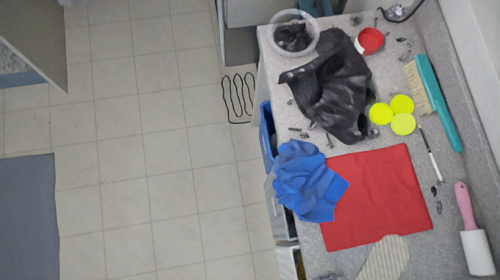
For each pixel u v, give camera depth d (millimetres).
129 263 1686
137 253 1699
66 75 1908
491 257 837
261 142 1771
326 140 942
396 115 946
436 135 959
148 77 1938
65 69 1907
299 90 944
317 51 999
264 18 1597
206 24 2039
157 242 1716
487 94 866
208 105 1911
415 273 863
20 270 1652
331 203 877
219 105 1913
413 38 1035
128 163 1810
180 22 2035
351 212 891
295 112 960
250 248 1726
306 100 951
